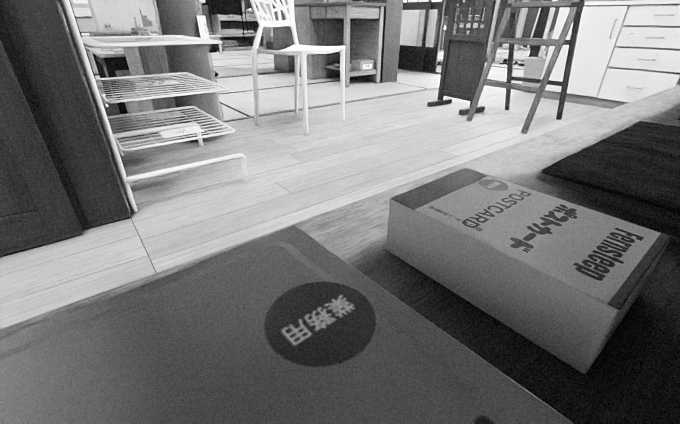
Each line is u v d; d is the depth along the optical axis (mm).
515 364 198
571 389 185
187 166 1291
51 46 914
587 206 350
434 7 4272
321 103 2855
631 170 369
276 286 169
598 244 217
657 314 233
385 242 305
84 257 1006
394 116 2489
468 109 2533
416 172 1582
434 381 125
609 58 2647
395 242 282
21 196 981
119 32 2975
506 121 2389
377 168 1622
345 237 312
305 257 189
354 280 173
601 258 204
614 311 170
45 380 124
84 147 1044
